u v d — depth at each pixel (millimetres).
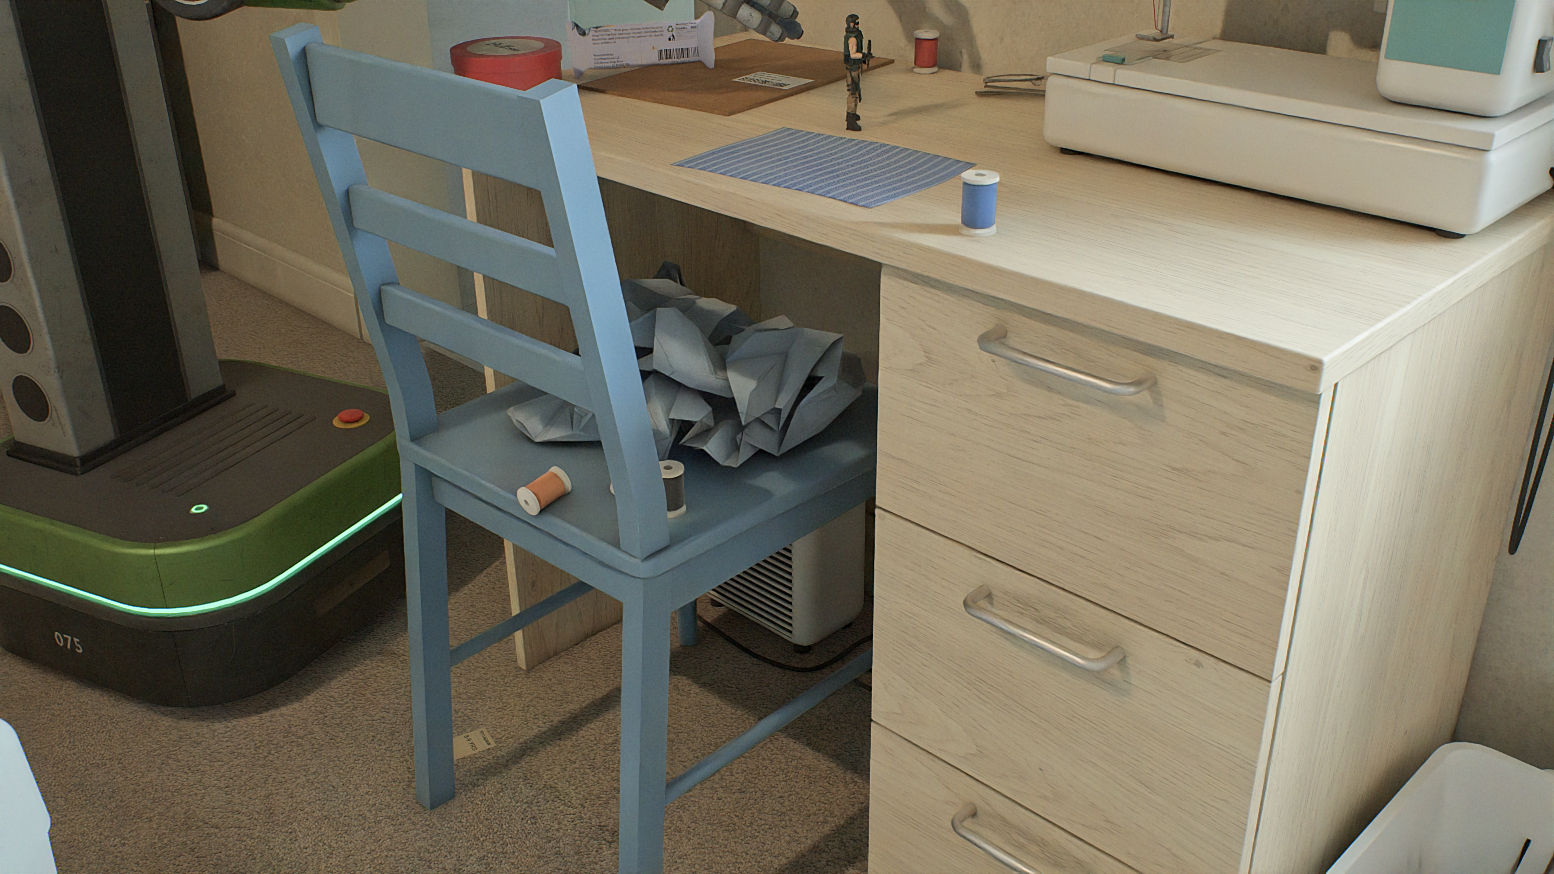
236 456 1847
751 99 1484
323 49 1222
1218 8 1387
